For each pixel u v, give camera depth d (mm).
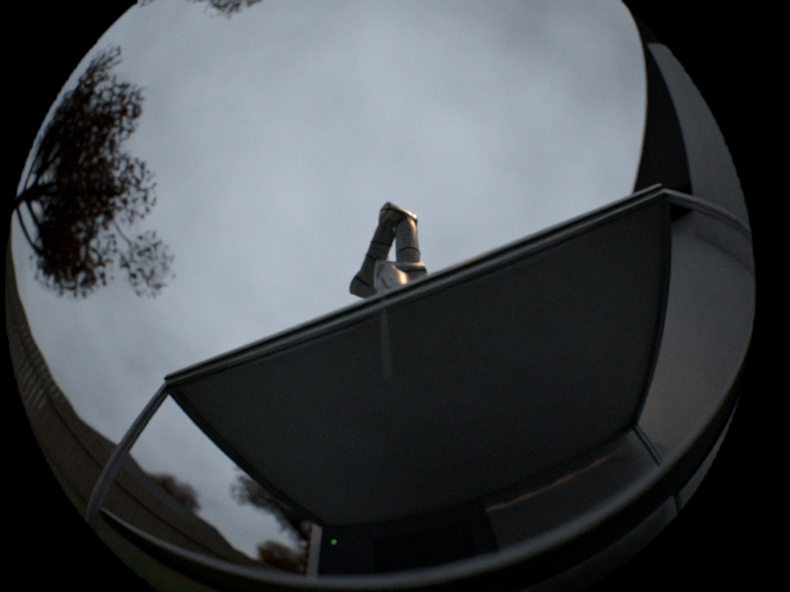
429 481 1056
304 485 1064
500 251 670
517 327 756
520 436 958
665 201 567
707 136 1058
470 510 513
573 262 682
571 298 725
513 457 1018
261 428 906
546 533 879
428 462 992
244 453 976
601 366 840
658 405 1081
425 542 476
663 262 669
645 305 746
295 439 926
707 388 836
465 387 836
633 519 255
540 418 923
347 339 758
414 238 1213
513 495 1174
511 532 981
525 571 223
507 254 659
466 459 997
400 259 1164
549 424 944
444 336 760
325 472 1014
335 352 774
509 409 888
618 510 150
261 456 979
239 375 808
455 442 946
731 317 950
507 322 748
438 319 739
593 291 718
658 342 779
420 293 672
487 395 854
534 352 794
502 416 901
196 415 874
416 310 727
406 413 873
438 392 840
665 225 604
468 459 998
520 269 689
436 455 974
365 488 1069
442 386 830
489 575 187
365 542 519
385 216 1314
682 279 1729
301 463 989
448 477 1049
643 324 778
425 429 908
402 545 485
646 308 752
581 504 915
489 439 951
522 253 636
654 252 668
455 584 195
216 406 868
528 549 161
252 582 231
